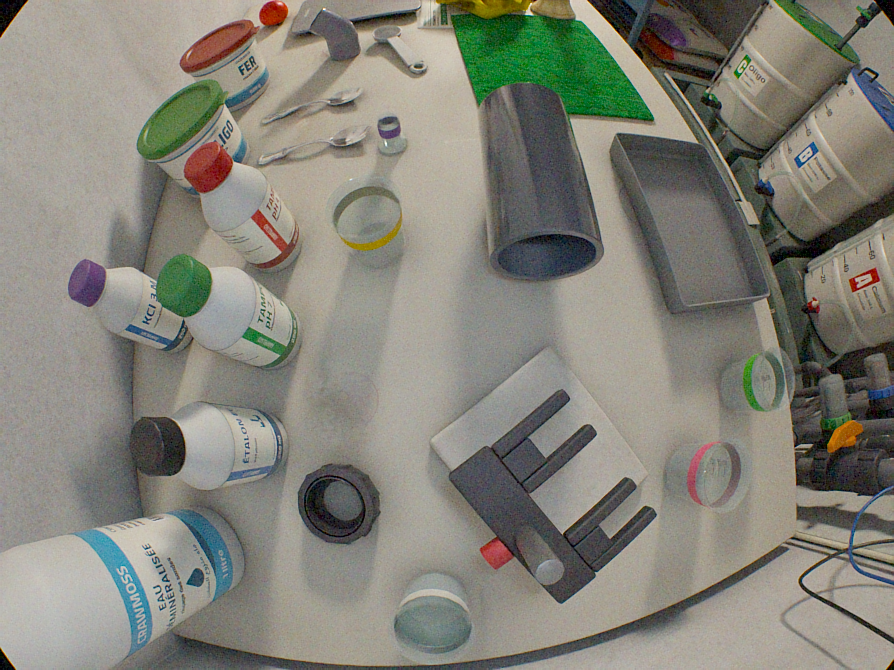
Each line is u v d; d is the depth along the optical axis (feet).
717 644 0.537
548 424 0.851
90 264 0.527
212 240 1.021
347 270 0.986
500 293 0.968
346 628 0.754
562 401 0.578
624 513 0.830
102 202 0.755
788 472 0.826
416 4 1.292
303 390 0.910
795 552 0.738
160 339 0.808
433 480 0.859
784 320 3.181
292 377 0.917
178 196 1.078
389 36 1.263
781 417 0.873
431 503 0.846
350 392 0.909
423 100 1.149
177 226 1.043
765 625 0.508
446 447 0.840
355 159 1.080
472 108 1.136
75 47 0.473
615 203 1.042
